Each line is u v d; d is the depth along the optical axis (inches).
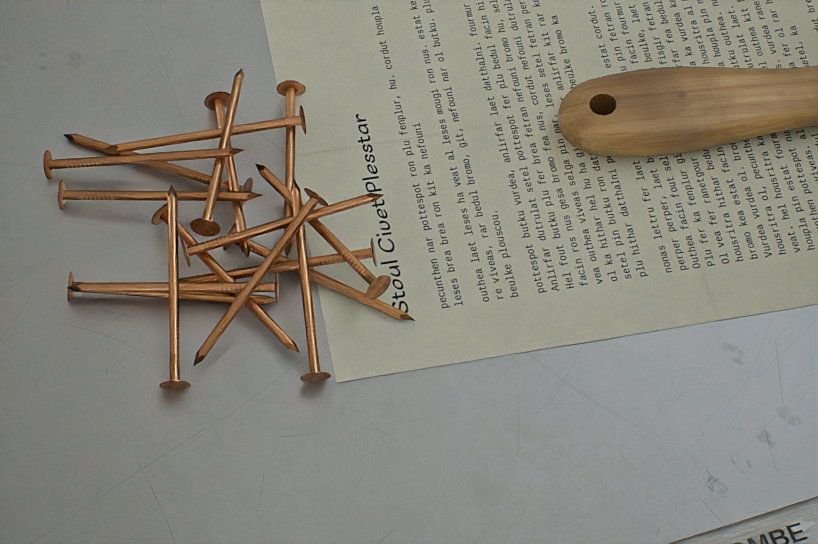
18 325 28.25
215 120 29.97
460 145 29.83
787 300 28.67
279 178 29.50
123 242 28.93
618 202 29.41
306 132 29.88
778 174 29.69
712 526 27.00
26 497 27.00
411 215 29.23
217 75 30.36
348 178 29.51
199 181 29.28
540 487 27.22
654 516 27.05
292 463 27.32
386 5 31.04
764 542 26.55
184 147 29.73
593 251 29.00
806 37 30.90
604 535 26.90
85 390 27.78
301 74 30.39
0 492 27.03
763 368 28.16
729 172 29.69
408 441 27.51
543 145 29.86
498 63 30.56
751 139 29.98
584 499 27.15
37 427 27.50
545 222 29.22
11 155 29.60
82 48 30.55
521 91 30.32
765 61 30.67
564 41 30.78
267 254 28.65
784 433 27.68
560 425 27.67
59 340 28.15
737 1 31.21
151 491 27.08
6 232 28.97
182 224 29.09
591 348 28.25
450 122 30.02
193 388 27.83
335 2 31.05
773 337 28.40
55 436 27.44
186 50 30.57
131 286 28.14
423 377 27.98
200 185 29.42
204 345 27.84
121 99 30.12
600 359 28.17
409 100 30.20
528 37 30.80
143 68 30.40
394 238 29.04
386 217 29.20
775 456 27.51
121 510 26.94
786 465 27.45
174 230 28.28
